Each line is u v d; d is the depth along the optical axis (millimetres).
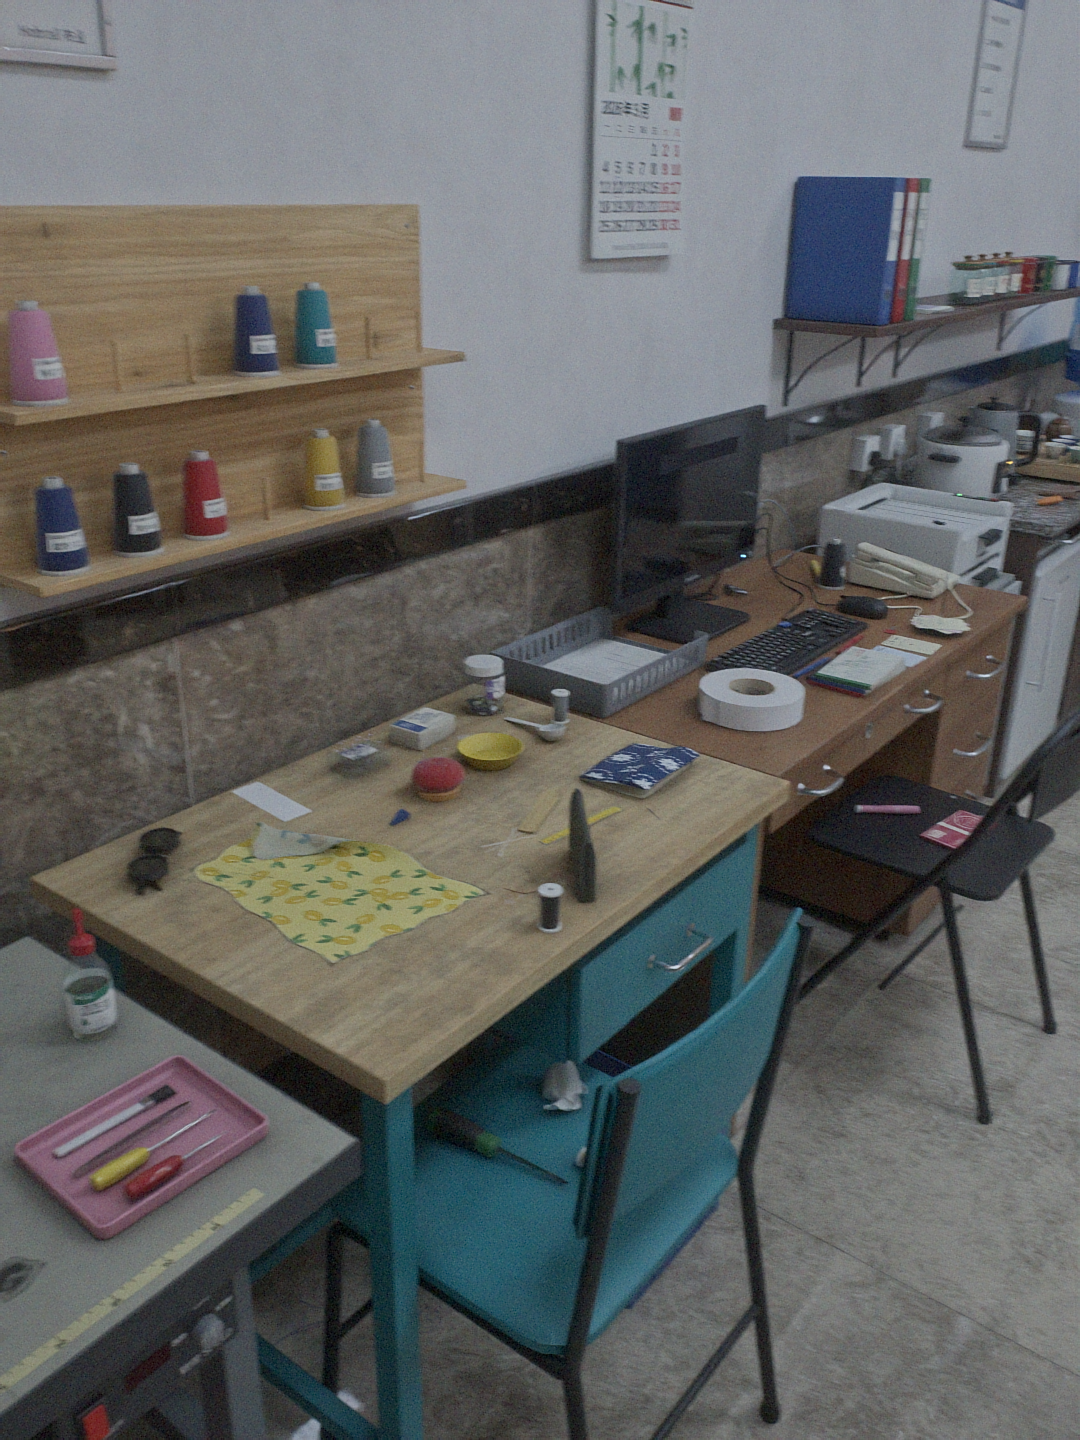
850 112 2930
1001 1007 2638
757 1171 2188
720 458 2531
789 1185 2159
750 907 1928
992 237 3856
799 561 3046
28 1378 936
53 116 1428
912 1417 1755
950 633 2525
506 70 1990
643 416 2556
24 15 1367
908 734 2648
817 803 2841
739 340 2787
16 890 1626
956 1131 2289
